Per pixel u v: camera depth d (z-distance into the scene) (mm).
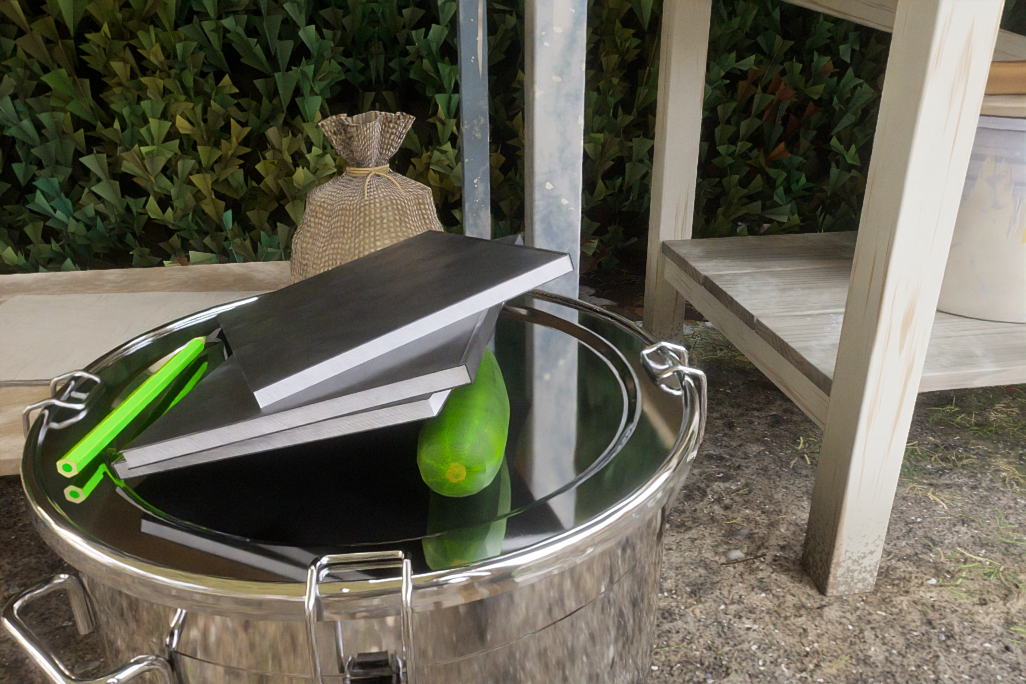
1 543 896
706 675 718
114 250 1584
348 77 1368
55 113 1270
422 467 342
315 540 344
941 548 883
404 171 1731
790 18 1623
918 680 712
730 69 1478
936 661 732
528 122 617
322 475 391
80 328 916
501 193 1554
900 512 946
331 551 328
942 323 918
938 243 667
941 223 660
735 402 1206
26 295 1028
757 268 1109
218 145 1382
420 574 308
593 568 365
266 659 329
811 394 834
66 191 1418
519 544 332
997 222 873
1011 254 881
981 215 879
